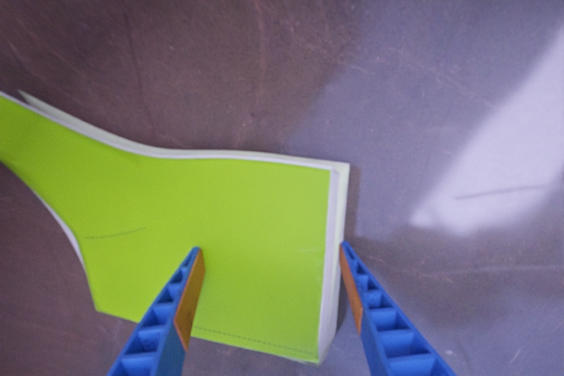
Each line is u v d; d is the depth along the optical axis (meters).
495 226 0.193
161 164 0.161
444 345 0.233
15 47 0.187
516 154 0.174
